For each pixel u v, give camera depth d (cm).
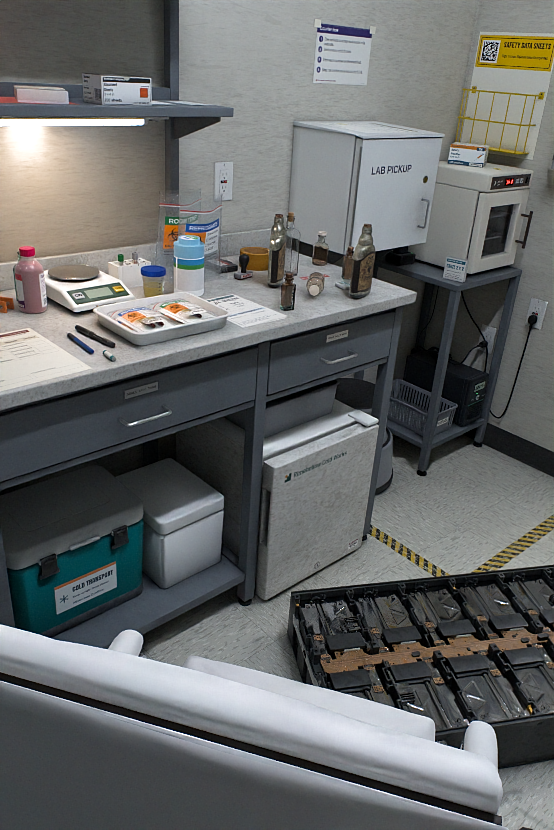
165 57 183.3
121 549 180.6
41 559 163.6
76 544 169.1
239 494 205.1
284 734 45.1
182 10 185.1
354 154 210.7
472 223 251.0
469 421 295.9
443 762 43.7
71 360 142.5
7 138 167.8
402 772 43.5
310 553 217.3
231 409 173.8
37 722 47.6
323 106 230.4
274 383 180.1
